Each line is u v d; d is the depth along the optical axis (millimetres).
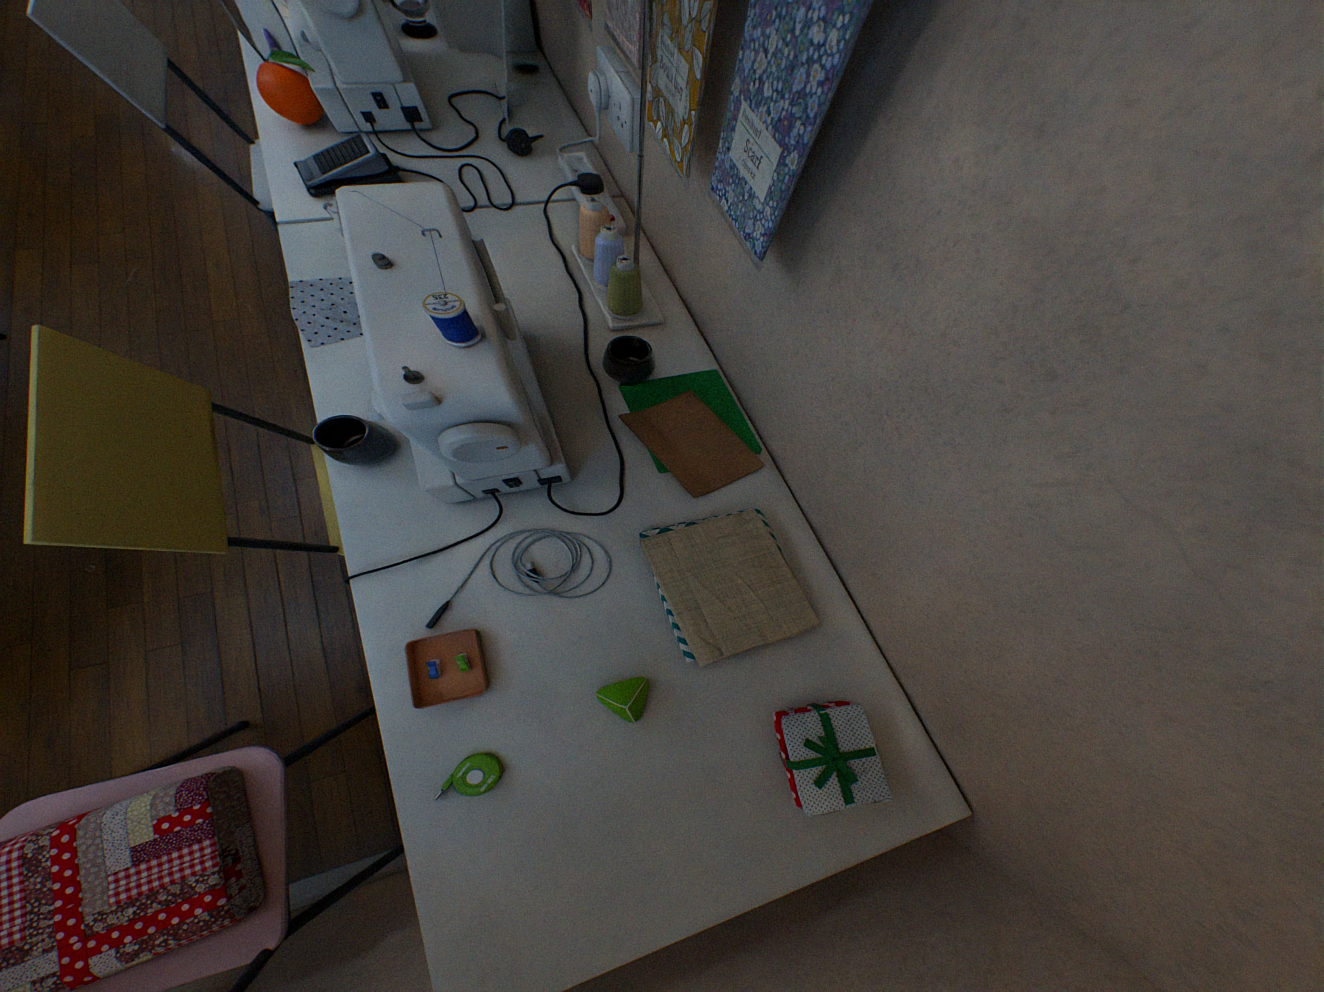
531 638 553
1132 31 196
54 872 577
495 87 959
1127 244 223
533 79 984
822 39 285
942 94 276
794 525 650
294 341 1489
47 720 1042
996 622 395
